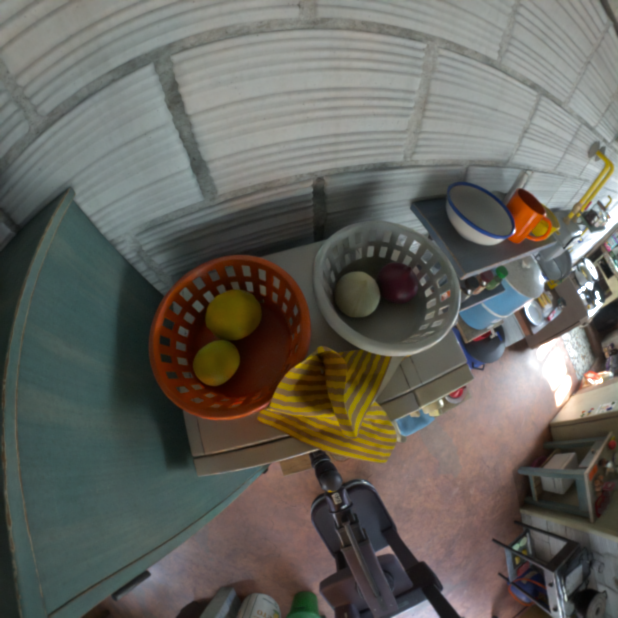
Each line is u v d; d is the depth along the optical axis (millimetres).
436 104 243
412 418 897
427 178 384
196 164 256
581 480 601
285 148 271
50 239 144
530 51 119
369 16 123
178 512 223
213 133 220
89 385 180
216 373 268
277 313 352
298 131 253
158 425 284
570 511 589
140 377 285
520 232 352
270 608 782
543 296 1212
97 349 212
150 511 176
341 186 359
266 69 171
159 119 176
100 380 201
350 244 336
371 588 389
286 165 296
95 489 121
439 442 1540
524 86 186
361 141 290
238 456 268
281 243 436
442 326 251
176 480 261
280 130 246
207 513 288
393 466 1490
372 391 268
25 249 129
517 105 230
